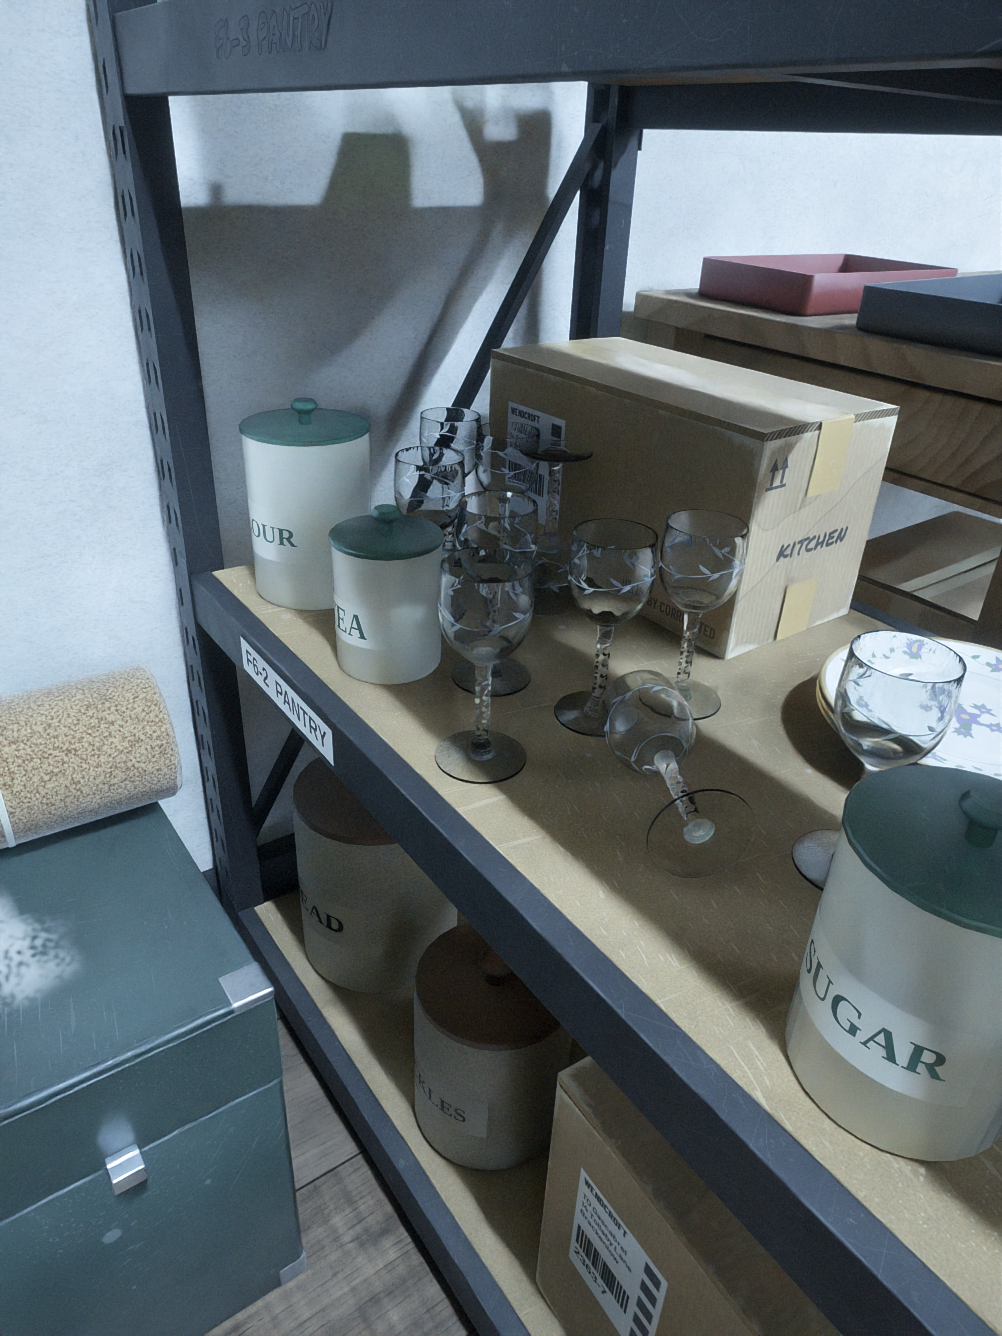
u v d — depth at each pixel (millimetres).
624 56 338
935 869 398
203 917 809
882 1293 398
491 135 1100
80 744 840
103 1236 753
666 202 1292
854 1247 408
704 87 978
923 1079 418
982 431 1039
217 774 1136
